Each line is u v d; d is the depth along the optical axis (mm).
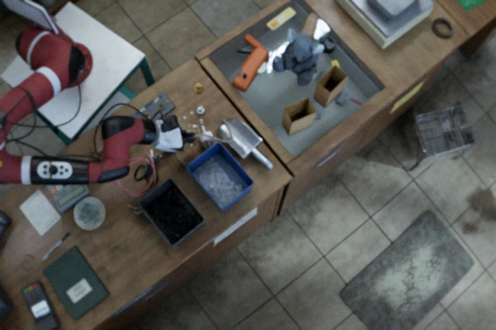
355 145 2541
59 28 1810
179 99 2007
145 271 1820
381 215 2799
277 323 2640
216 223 1869
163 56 3084
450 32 2072
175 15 3167
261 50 2015
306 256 2740
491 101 2992
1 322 1759
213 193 1893
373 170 2873
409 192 2834
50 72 1588
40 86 1547
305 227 2786
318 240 2764
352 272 2712
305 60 1979
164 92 2016
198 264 2297
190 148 1950
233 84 1990
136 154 1945
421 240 2748
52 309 1760
